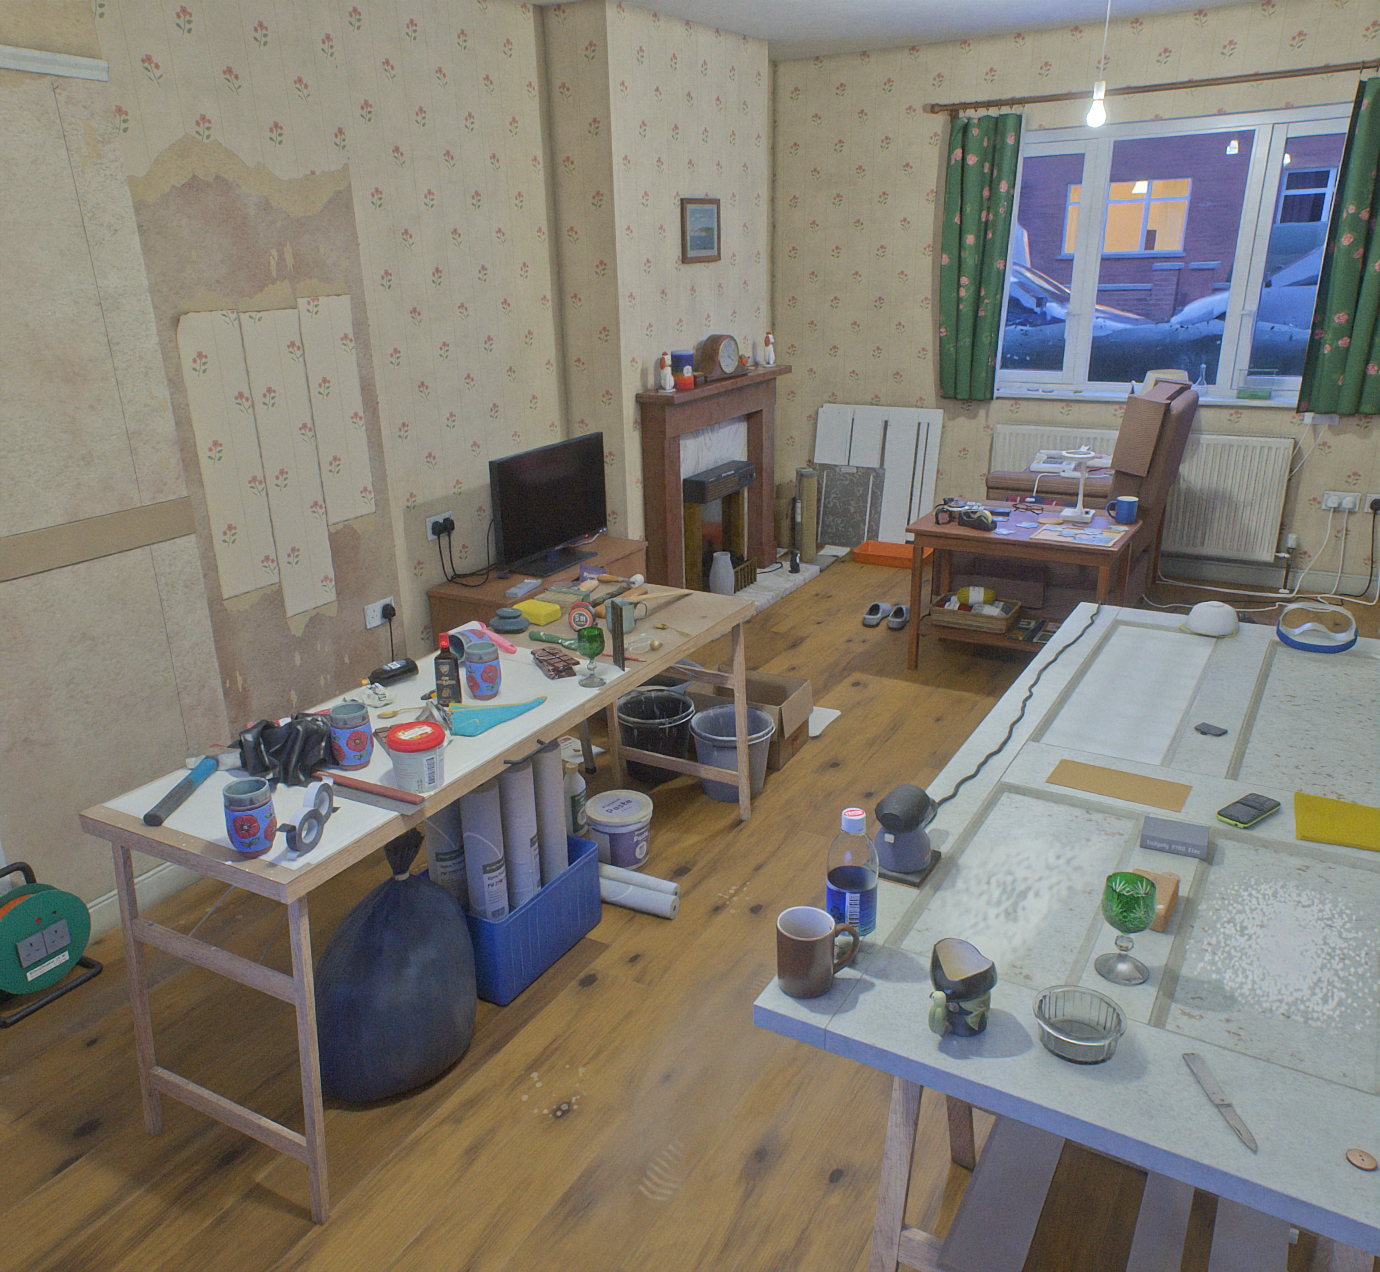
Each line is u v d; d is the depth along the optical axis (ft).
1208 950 5.451
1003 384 20.852
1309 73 16.715
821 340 21.841
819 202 21.073
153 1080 7.965
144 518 10.175
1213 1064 4.684
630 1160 7.756
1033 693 8.305
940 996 4.720
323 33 12.320
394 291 13.669
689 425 17.313
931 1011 4.742
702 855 11.432
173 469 10.390
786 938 5.014
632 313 16.299
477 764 7.892
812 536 20.815
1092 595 16.128
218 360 11.759
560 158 15.749
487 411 15.416
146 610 10.370
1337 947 5.464
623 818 11.002
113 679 10.200
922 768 13.145
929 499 21.369
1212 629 9.363
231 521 12.171
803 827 11.917
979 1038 4.836
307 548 13.101
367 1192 7.578
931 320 20.692
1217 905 5.799
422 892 8.527
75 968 9.981
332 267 12.833
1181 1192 6.384
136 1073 8.721
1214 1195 6.577
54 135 9.135
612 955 9.902
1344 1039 4.878
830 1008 5.031
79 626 9.859
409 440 14.238
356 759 7.777
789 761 13.388
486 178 14.749
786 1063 8.596
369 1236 7.258
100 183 9.483
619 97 15.291
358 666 14.071
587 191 15.692
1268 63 17.211
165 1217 7.469
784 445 22.891
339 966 8.170
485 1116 8.168
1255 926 5.624
